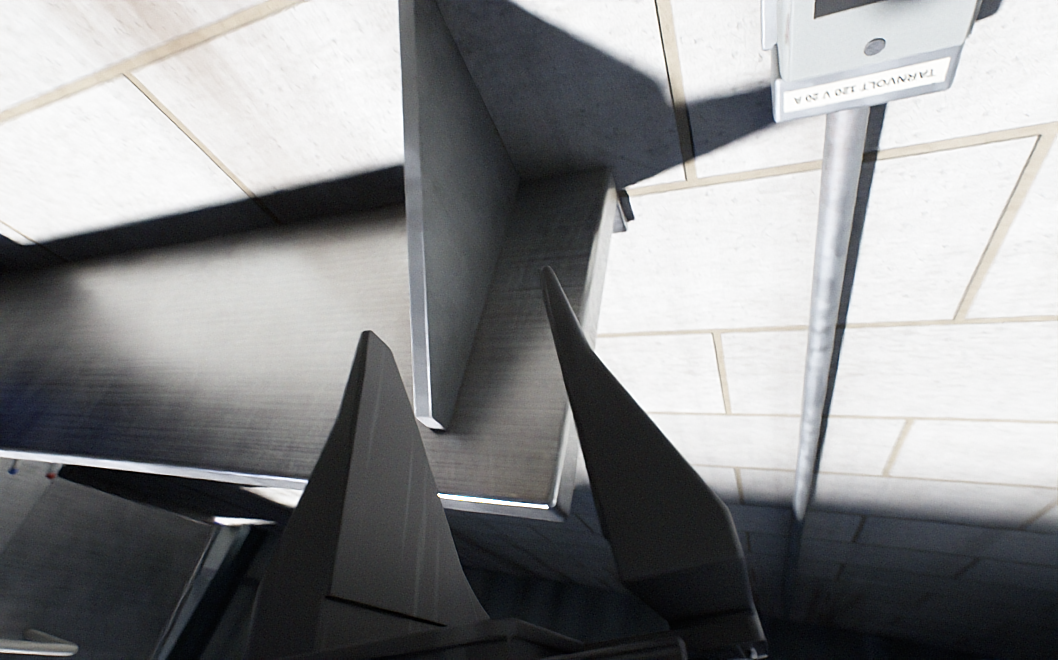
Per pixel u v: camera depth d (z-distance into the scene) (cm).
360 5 33.1
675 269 48.1
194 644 293.2
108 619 166.2
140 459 41.2
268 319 45.1
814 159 35.8
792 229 41.4
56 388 52.5
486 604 260.4
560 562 204.1
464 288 33.7
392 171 44.8
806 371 53.6
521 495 27.4
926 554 104.2
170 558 183.5
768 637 214.1
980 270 41.1
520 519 151.9
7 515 133.2
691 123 35.4
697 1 29.0
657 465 9.6
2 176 57.2
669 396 69.4
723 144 36.2
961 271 41.5
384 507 13.2
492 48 33.7
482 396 31.9
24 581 148.3
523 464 28.4
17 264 75.1
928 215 37.7
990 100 30.4
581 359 11.5
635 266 48.9
